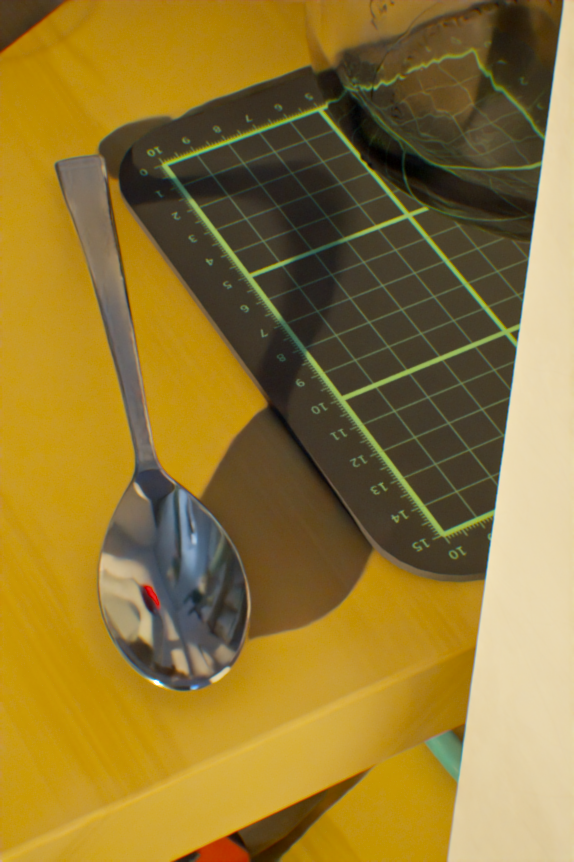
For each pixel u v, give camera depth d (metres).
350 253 0.604
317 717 0.513
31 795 0.497
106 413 0.570
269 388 0.572
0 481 0.555
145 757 0.504
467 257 0.604
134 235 0.613
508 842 0.511
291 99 0.645
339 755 0.530
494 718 0.490
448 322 0.588
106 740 0.506
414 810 0.980
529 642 0.456
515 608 0.456
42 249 0.609
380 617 0.530
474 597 0.534
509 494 0.437
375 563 0.540
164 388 0.576
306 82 0.650
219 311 0.589
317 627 0.528
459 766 0.982
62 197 0.615
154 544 0.537
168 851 0.521
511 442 0.428
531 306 0.398
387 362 0.578
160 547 0.536
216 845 0.933
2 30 0.669
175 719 0.510
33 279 0.601
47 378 0.578
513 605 0.456
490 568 0.460
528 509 0.432
